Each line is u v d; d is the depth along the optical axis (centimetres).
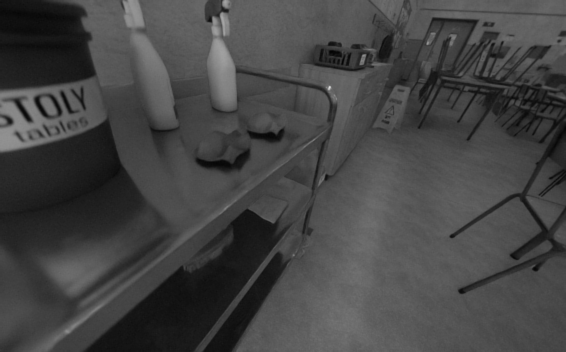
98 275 19.3
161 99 42.9
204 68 78.3
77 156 25.2
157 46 61.9
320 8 135.4
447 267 115.5
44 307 16.9
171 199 28.7
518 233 144.6
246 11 85.2
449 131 327.0
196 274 47.5
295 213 66.0
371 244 123.7
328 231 128.9
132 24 36.8
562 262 126.7
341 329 85.3
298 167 130.4
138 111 54.3
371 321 88.9
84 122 24.7
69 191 26.1
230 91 58.7
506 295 105.0
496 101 265.5
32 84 19.4
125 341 36.4
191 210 27.3
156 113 43.9
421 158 232.4
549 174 230.4
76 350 16.1
